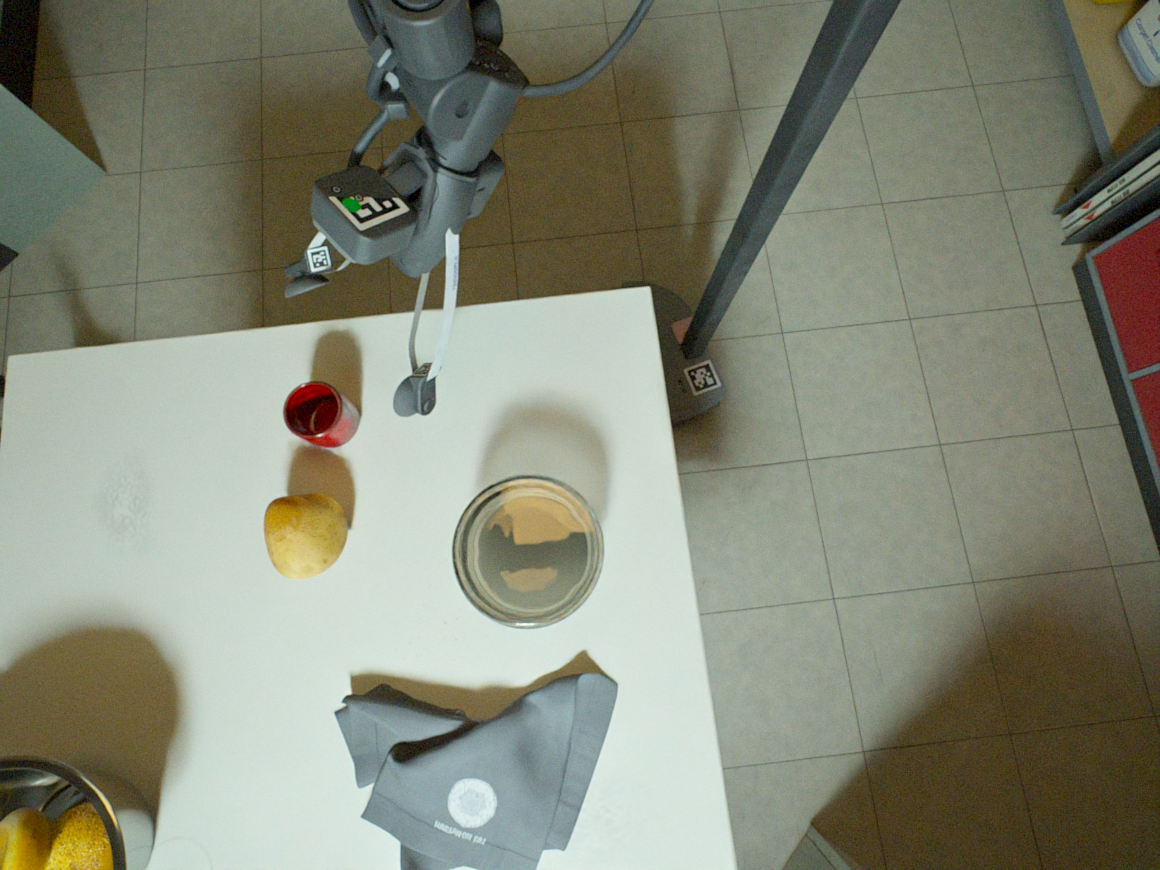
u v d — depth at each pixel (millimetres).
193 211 1553
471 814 579
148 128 1605
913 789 1265
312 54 1649
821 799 1263
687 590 634
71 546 648
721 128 1592
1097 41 1498
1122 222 1429
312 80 1632
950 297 1490
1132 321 1339
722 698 1304
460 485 658
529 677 617
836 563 1361
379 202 394
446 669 619
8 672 622
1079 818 1252
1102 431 1419
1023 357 1457
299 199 1558
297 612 632
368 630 628
